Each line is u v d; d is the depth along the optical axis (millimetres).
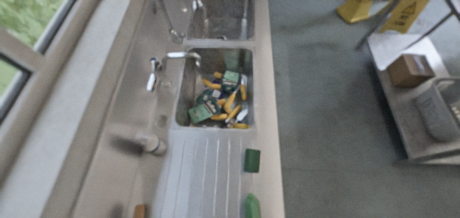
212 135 842
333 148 1696
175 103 916
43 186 431
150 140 703
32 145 474
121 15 680
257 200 692
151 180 765
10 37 449
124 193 696
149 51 863
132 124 737
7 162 450
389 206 1487
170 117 886
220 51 1092
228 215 704
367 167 1618
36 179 438
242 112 1109
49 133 487
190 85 1142
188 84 1100
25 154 465
